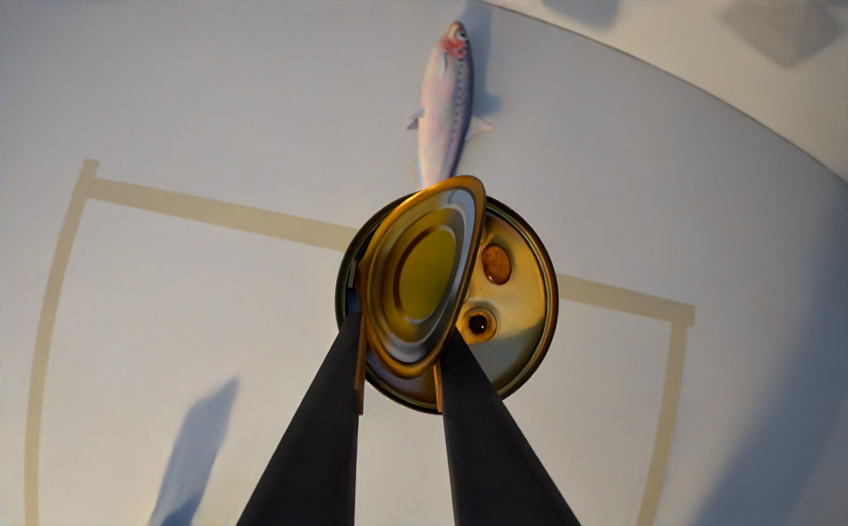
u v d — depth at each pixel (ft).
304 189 1.383
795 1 1.019
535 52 1.592
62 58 1.334
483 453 0.314
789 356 1.546
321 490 0.285
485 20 1.589
